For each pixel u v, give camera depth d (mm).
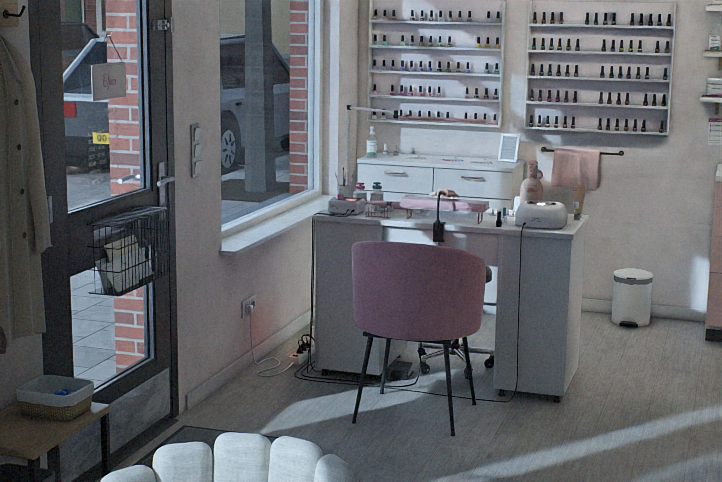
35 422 3639
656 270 6661
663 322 6591
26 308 3597
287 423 4942
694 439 4822
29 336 3895
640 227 6644
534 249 5124
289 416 5025
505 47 6693
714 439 4825
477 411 5118
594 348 6076
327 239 5421
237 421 4957
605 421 5017
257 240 5513
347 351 5495
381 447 4691
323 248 5435
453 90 6829
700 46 6362
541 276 5137
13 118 3479
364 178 6737
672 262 6625
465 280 4739
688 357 5943
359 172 6740
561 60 6603
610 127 6588
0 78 3437
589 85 6581
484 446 4716
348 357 5499
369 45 6882
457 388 5419
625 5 6440
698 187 6504
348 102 6868
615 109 6561
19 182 3521
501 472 4458
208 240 5173
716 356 5966
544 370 5213
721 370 5738
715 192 6039
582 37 6544
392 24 6869
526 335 5208
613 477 4424
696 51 6373
